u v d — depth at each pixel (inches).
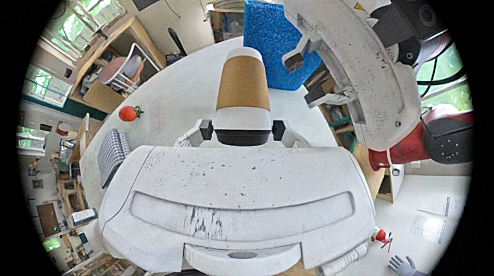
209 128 4.02
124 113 7.92
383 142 2.03
